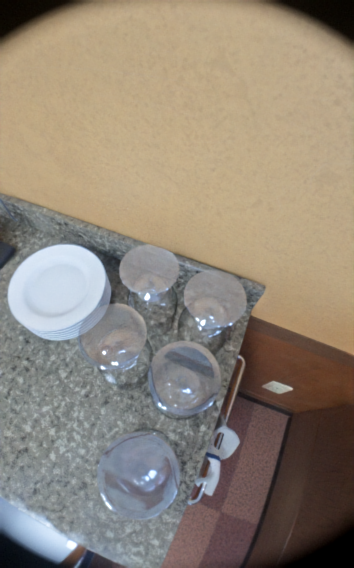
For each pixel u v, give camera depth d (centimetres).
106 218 45.9
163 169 32.2
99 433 38.1
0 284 49.7
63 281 44.4
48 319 40.2
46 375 41.9
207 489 45.3
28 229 56.5
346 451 66.9
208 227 37.7
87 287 43.7
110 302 48.6
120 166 34.5
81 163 36.8
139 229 44.8
